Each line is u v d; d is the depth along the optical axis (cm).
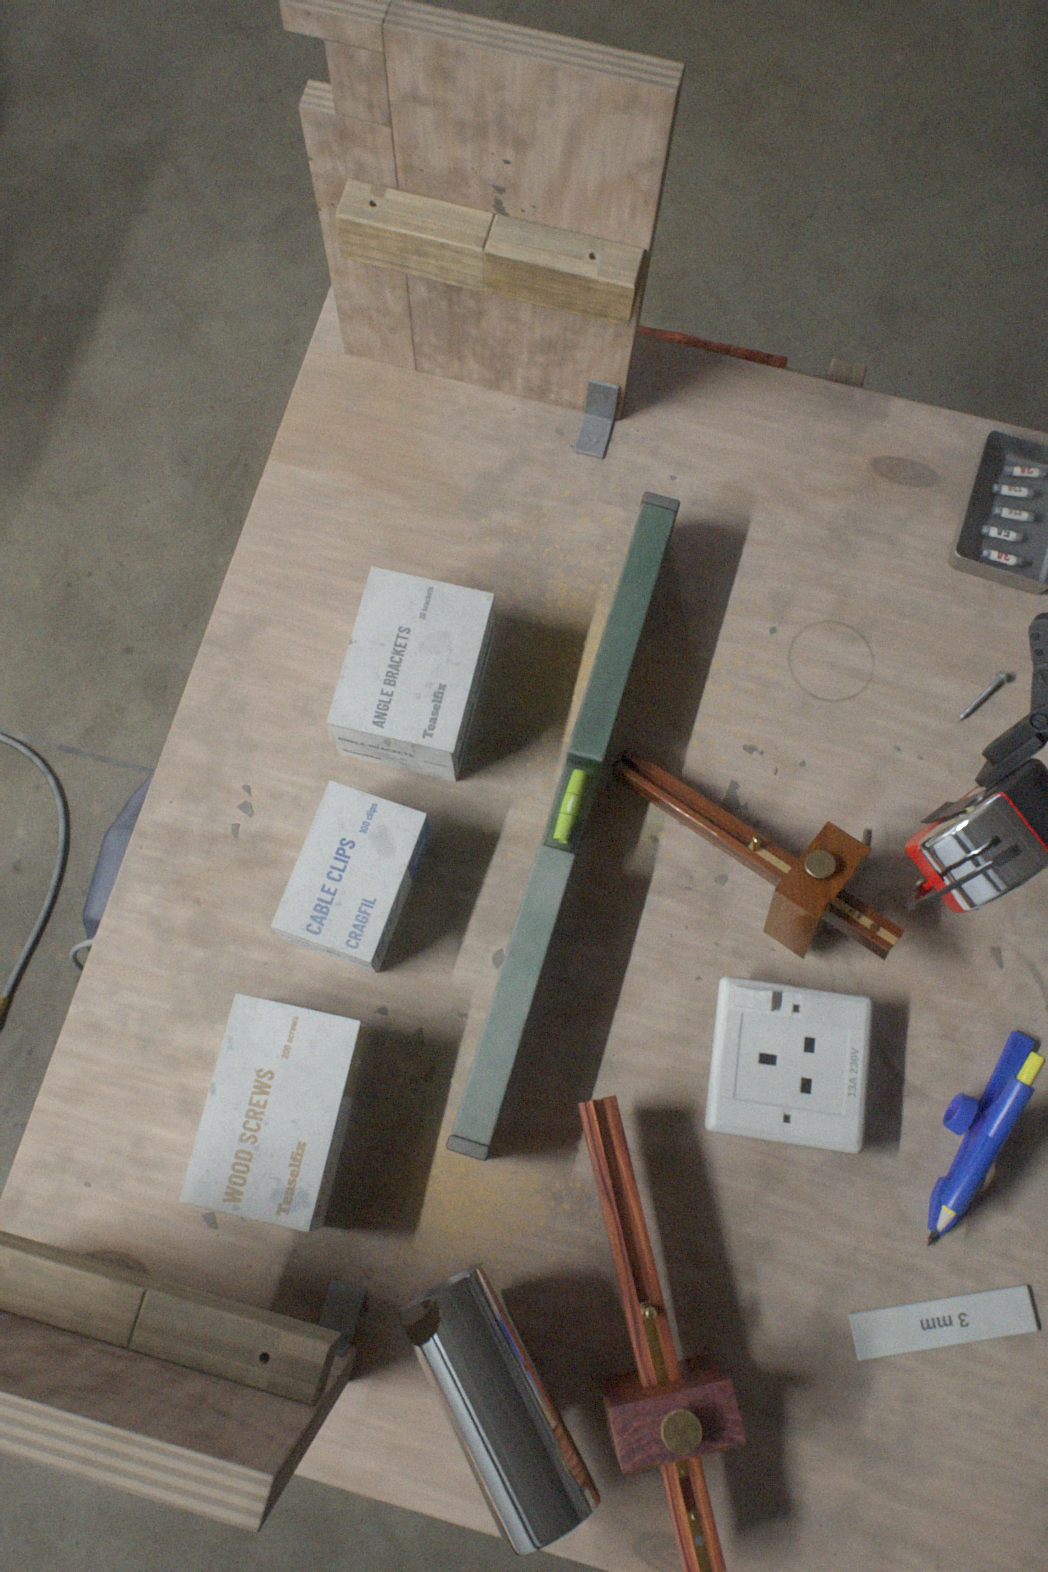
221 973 74.8
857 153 186.7
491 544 82.2
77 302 179.3
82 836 158.9
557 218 68.0
